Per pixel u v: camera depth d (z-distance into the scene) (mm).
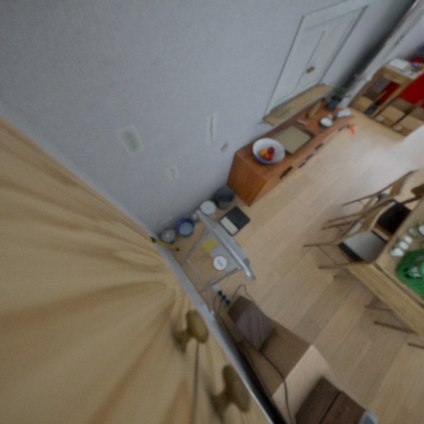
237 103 1012
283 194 2199
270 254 1848
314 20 880
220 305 1615
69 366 58
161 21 497
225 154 1425
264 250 1867
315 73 1399
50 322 61
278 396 823
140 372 87
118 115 621
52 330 60
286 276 1750
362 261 1314
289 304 1636
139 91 605
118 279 132
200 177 1452
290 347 1010
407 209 1619
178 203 1569
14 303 55
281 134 1589
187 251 1847
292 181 2296
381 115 2810
